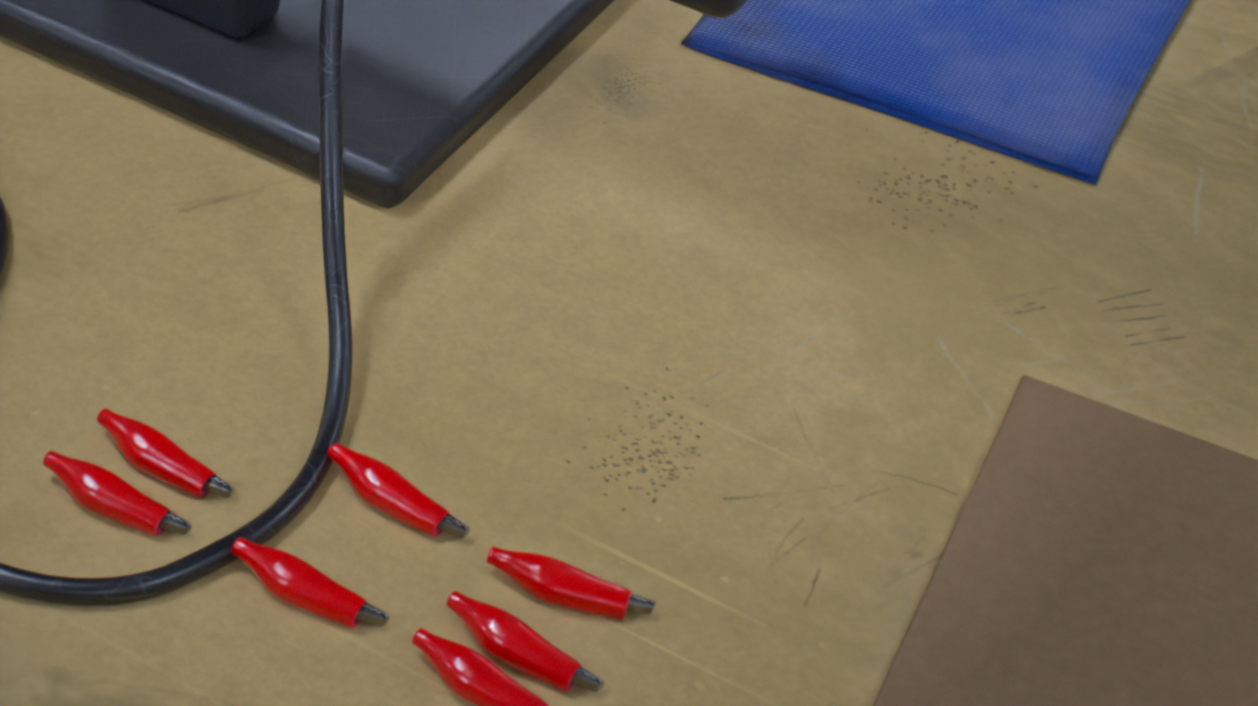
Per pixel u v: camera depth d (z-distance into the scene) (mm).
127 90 840
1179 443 735
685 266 791
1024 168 846
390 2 873
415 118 818
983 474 719
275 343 747
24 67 853
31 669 639
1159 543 701
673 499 706
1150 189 842
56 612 655
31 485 692
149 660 644
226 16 842
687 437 727
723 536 695
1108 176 846
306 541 682
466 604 657
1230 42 919
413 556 681
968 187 835
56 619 653
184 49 840
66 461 688
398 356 747
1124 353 771
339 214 744
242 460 706
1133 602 682
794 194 825
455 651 641
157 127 830
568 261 789
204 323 752
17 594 656
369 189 798
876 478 718
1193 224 828
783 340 765
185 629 654
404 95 828
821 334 769
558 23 872
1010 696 651
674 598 675
